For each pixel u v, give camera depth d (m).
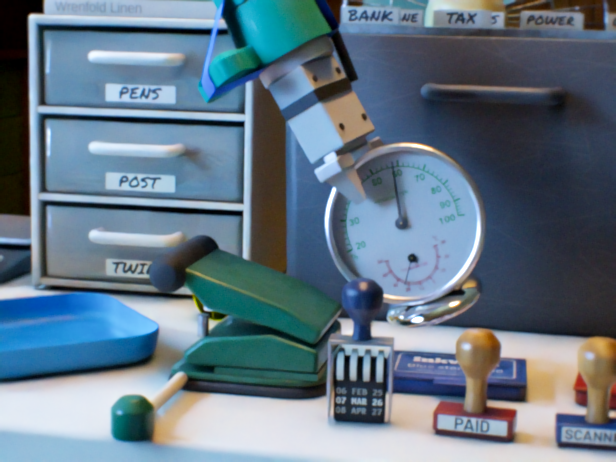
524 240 1.115
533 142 1.098
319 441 0.823
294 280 0.994
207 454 0.814
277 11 0.976
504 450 0.815
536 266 1.116
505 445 0.825
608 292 1.106
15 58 3.192
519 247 1.117
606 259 1.101
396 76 1.116
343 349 0.859
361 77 1.123
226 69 0.951
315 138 0.986
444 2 1.725
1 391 0.914
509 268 1.122
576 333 1.119
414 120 1.119
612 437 0.815
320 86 0.982
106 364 0.974
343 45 1.029
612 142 1.083
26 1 3.261
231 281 0.932
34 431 0.839
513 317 1.129
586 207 1.098
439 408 0.845
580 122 1.086
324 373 0.933
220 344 0.921
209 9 1.196
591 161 1.090
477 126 1.107
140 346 0.984
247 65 0.961
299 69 0.977
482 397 0.837
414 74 1.112
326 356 0.943
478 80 1.100
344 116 0.998
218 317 1.155
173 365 0.995
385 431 0.847
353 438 0.831
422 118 1.117
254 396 0.918
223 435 0.830
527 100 1.059
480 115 1.105
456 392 0.928
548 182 1.101
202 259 0.963
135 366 0.989
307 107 0.981
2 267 1.271
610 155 1.085
